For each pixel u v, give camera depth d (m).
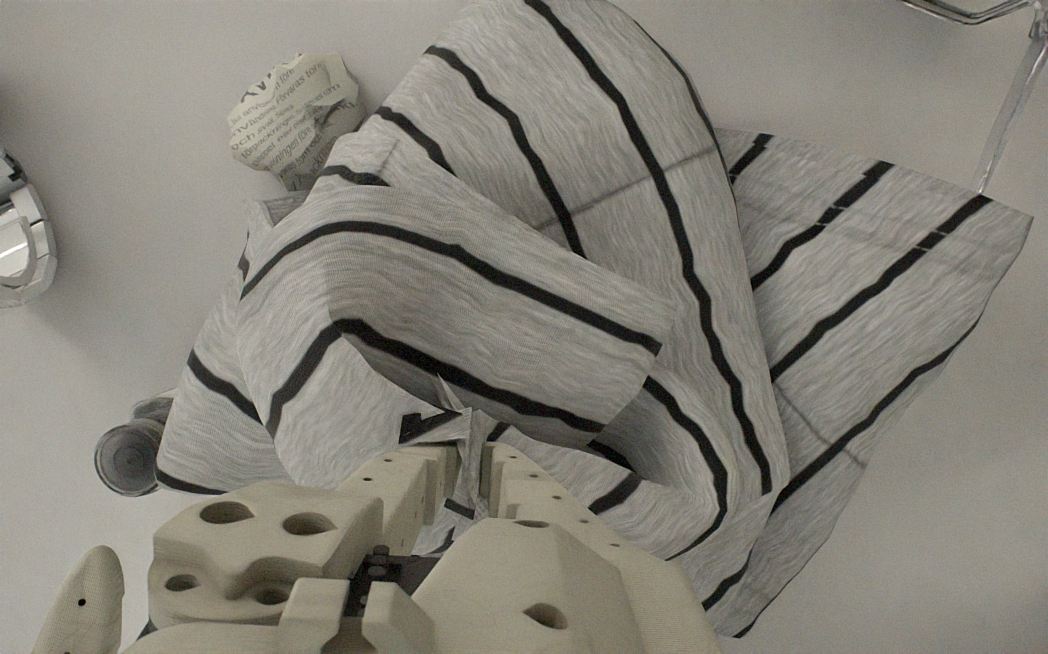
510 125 0.212
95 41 0.265
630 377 0.192
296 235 0.168
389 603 0.070
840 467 0.250
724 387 0.242
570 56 0.218
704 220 0.227
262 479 0.197
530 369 0.183
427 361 0.173
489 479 0.162
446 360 0.175
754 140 0.244
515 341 0.181
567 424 0.193
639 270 0.228
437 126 0.208
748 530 0.252
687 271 0.230
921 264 0.226
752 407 0.243
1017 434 0.265
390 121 0.211
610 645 0.081
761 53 0.254
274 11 0.261
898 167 0.232
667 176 0.222
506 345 0.180
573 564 0.091
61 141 0.270
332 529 0.090
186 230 0.272
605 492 0.179
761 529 0.255
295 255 0.165
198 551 0.083
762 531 0.267
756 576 0.267
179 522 0.087
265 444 0.189
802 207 0.239
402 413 0.156
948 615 0.274
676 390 0.198
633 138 0.219
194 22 0.263
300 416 0.168
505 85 0.216
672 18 0.254
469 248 0.178
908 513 0.270
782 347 0.247
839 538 0.273
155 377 0.279
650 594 0.096
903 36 0.251
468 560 0.085
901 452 0.268
